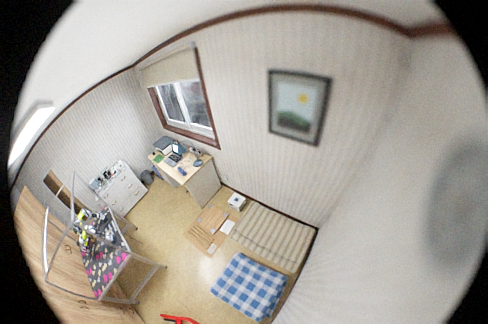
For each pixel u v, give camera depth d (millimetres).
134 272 1390
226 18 629
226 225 2007
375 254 363
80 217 759
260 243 1694
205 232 1911
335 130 865
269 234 1793
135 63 1443
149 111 2279
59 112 626
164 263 1576
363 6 221
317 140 971
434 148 200
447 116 129
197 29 769
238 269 1480
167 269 1519
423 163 253
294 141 1125
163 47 1045
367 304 229
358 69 532
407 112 384
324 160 1077
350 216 845
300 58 672
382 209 462
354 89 621
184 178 1736
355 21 349
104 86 1270
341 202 1247
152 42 769
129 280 1274
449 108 114
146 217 2097
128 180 1999
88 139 1334
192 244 1809
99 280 649
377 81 506
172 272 1497
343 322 258
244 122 1278
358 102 655
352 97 659
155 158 2065
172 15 381
